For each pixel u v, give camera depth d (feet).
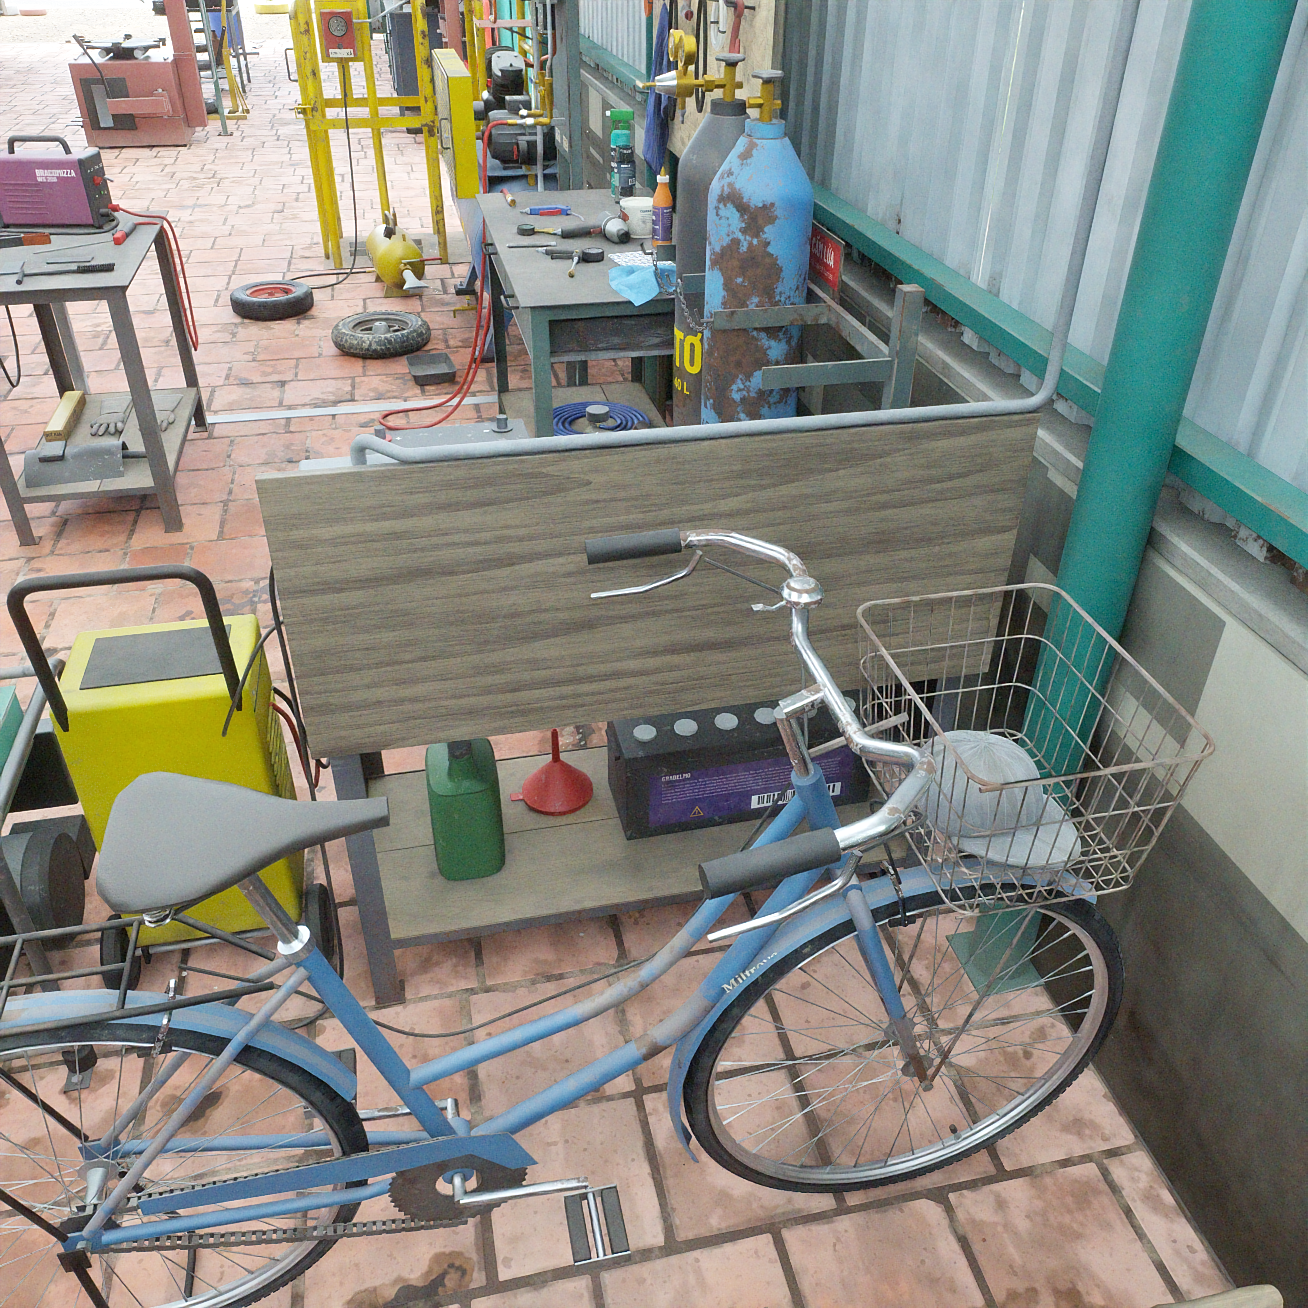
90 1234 4.415
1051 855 4.301
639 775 7.005
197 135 30.431
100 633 6.379
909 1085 6.419
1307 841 4.694
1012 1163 6.032
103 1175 4.672
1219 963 5.339
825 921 4.646
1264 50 4.193
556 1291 5.456
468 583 5.238
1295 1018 4.883
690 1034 4.884
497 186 15.228
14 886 5.696
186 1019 4.140
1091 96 5.936
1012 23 6.583
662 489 5.198
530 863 7.114
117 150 28.591
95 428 12.545
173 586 10.902
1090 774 3.716
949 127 7.455
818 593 4.277
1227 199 4.489
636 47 15.839
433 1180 4.832
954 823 4.417
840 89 9.123
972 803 4.377
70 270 10.603
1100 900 6.280
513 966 7.098
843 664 6.004
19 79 38.671
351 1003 4.323
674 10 10.523
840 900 4.674
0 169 11.634
